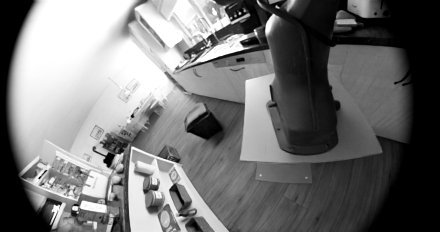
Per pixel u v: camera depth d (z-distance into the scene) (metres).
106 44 1.205
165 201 0.555
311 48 0.079
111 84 2.994
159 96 4.608
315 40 0.069
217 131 1.408
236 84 1.073
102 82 2.193
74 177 0.728
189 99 2.744
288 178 0.576
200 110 1.161
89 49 0.870
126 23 1.236
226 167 0.993
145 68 3.864
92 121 2.586
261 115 0.264
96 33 0.782
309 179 0.464
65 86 0.741
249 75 0.827
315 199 0.345
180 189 0.804
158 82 4.431
